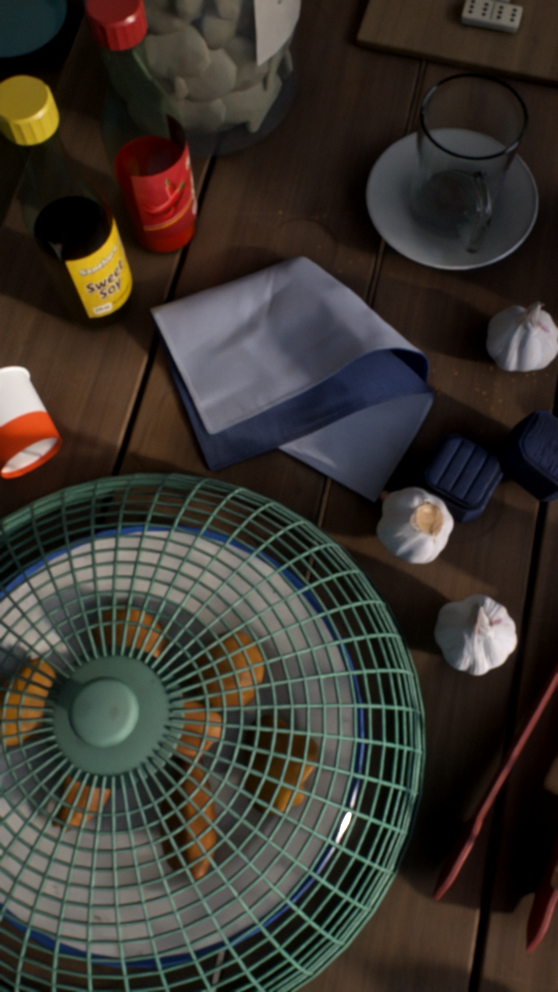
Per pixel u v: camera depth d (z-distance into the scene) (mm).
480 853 544
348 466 624
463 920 532
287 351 641
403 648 569
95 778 433
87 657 452
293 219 696
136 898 525
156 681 449
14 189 1071
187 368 648
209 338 650
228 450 630
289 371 637
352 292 653
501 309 667
